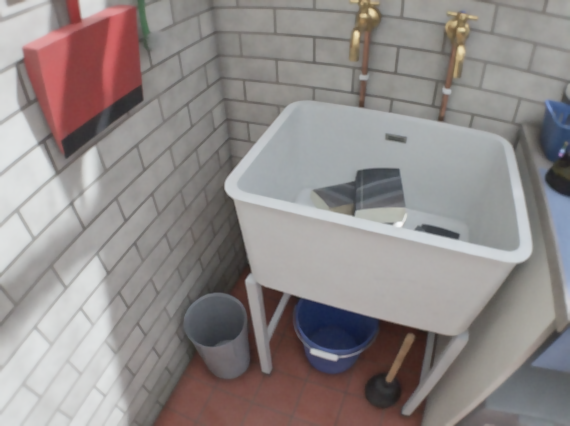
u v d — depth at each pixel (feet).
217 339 4.536
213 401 3.977
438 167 3.133
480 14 2.396
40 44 1.537
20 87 1.642
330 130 3.338
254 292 3.072
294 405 3.925
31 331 1.999
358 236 2.158
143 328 3.291
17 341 1.885
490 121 2.903
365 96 3.240
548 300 1.652
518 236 1.947
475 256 1.909
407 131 3.053
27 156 1.804
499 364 2.071
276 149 2.981
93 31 1.808
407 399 3.873
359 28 2.374
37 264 2.008
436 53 2.743
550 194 2.041
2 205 1.694
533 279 1.938
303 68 3.292
